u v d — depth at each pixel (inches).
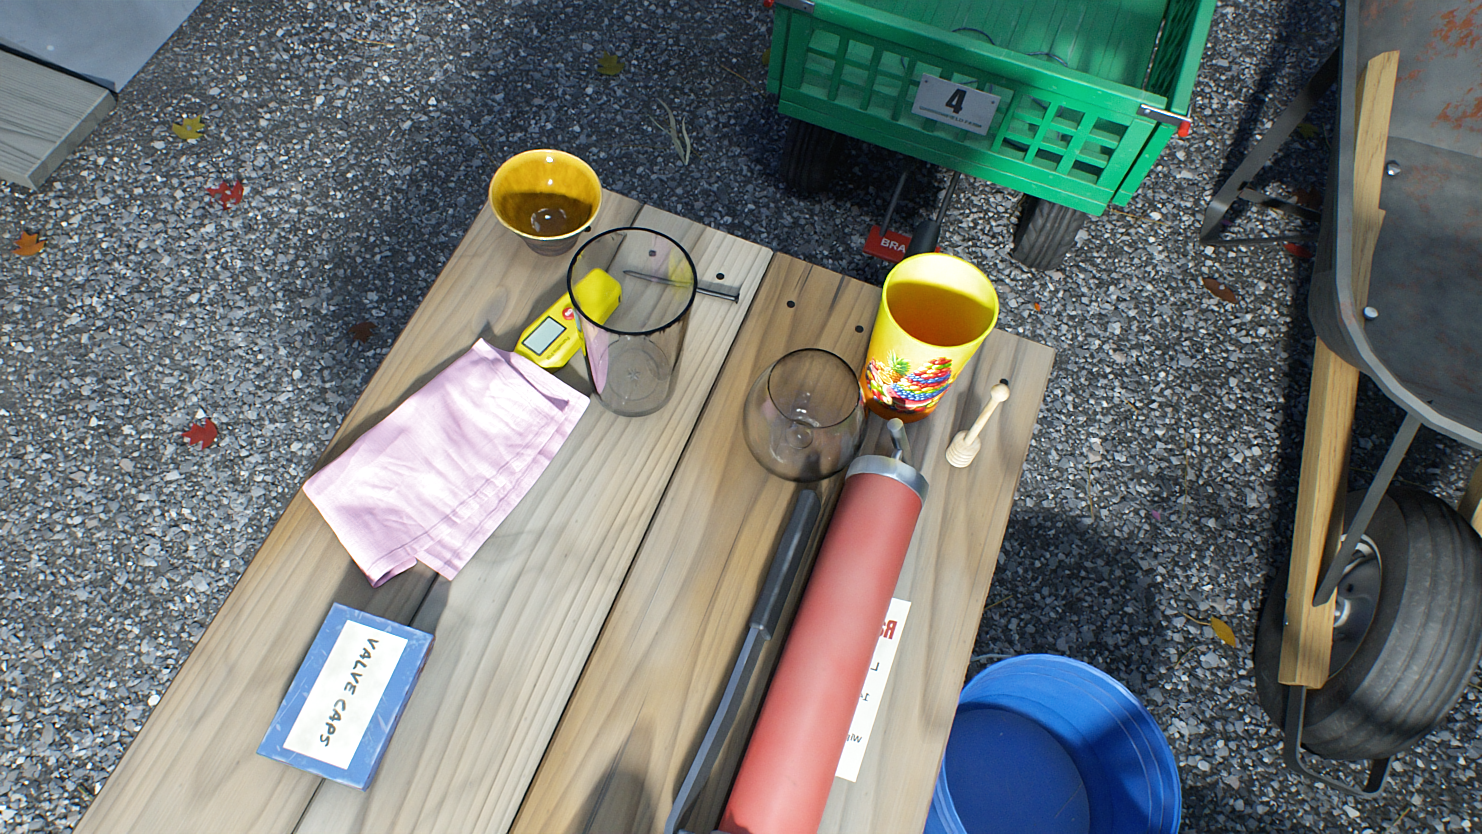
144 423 67.61
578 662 28.41
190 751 26.90
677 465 31.42
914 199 79.74
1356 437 71.93
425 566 29.44
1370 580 57.77
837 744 25.89
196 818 26.19
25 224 74.32
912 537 30.62
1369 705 51.76
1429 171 64.94
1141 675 63.52
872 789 27.31
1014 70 57.22
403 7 86.09
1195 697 63.17
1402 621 51.00
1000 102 59.89
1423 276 61.58
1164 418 71.79
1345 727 53.02
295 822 26.34
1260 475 70.33
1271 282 77.78
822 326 33.88
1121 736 54.38
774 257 35.12
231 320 71.66
